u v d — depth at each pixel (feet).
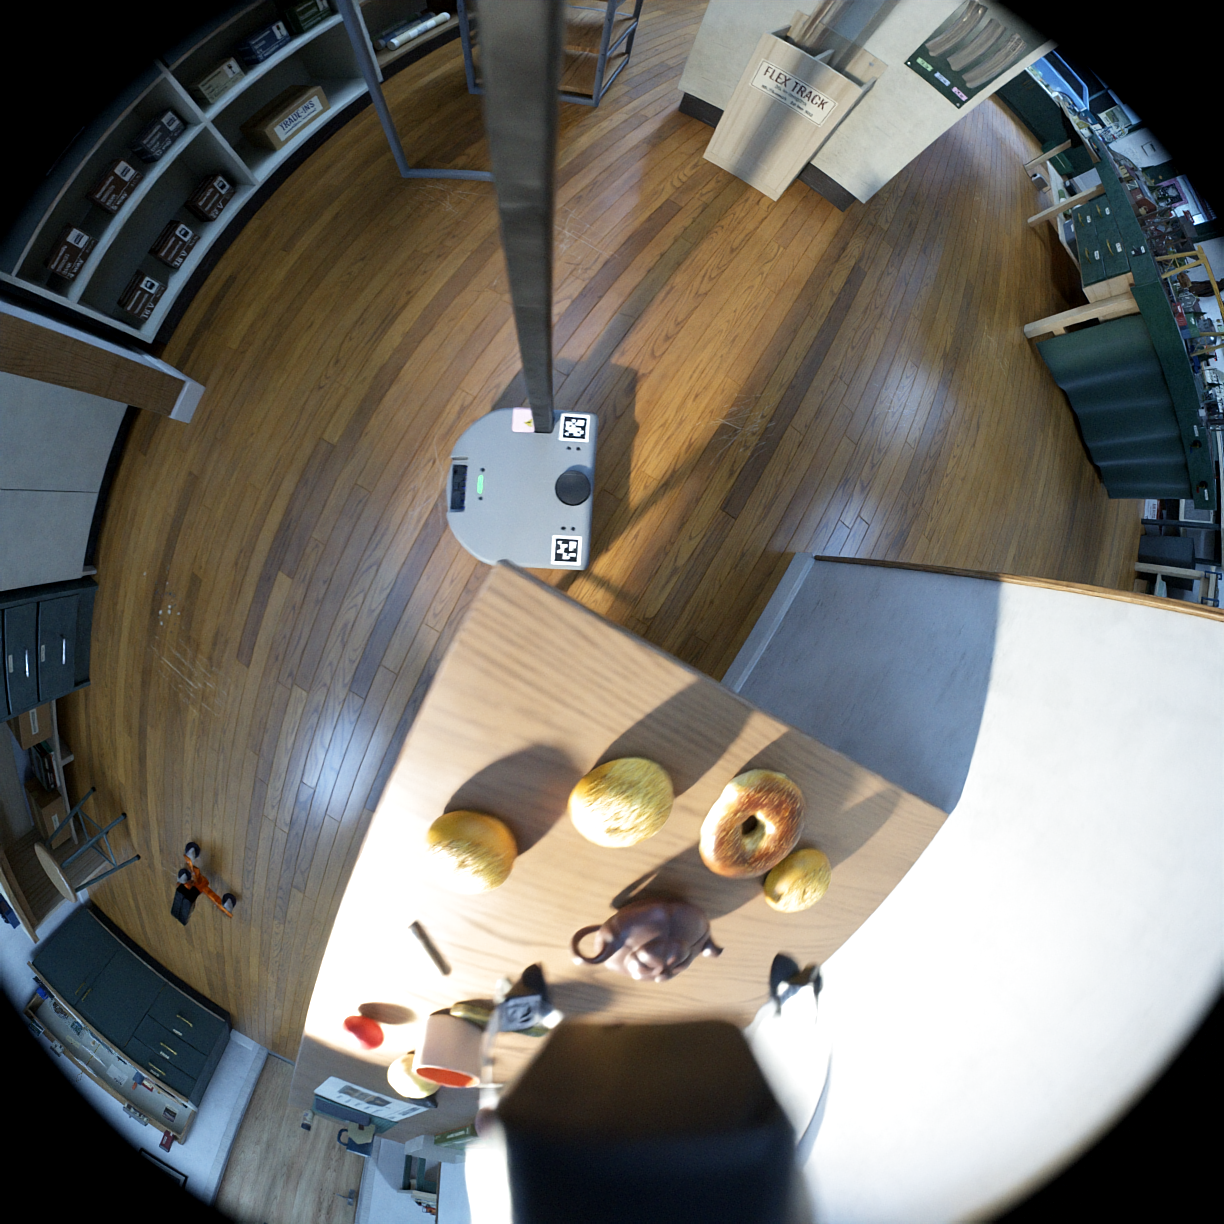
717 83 1.987
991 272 3.414
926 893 1.147
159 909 3.160
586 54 2.035
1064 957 0.482
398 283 2.686
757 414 3.338
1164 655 0.598
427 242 2.638
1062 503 4.233
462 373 2.947
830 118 1.610
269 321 2.505
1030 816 0.923
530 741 0.914
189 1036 2.366
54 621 1.822
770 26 1.026
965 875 1.041
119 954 2.477
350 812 3.398
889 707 1.910
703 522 3.428
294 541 2.946
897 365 3.444
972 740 1.349
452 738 0.888
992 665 1.412
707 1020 0.184
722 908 1.099
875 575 2.512
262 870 3.350
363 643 3.183
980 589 1.641
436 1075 0.861
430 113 2.194
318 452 2.858
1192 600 3.792
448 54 1.876
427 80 1.998
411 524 3.096
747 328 3.190
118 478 2.371
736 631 3.627
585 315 2.997
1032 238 3.411
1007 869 0.893
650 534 3.383
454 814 0.877
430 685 3.325
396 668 3.259
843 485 3.560
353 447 2.908
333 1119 1.313
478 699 0.882
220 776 3.116
